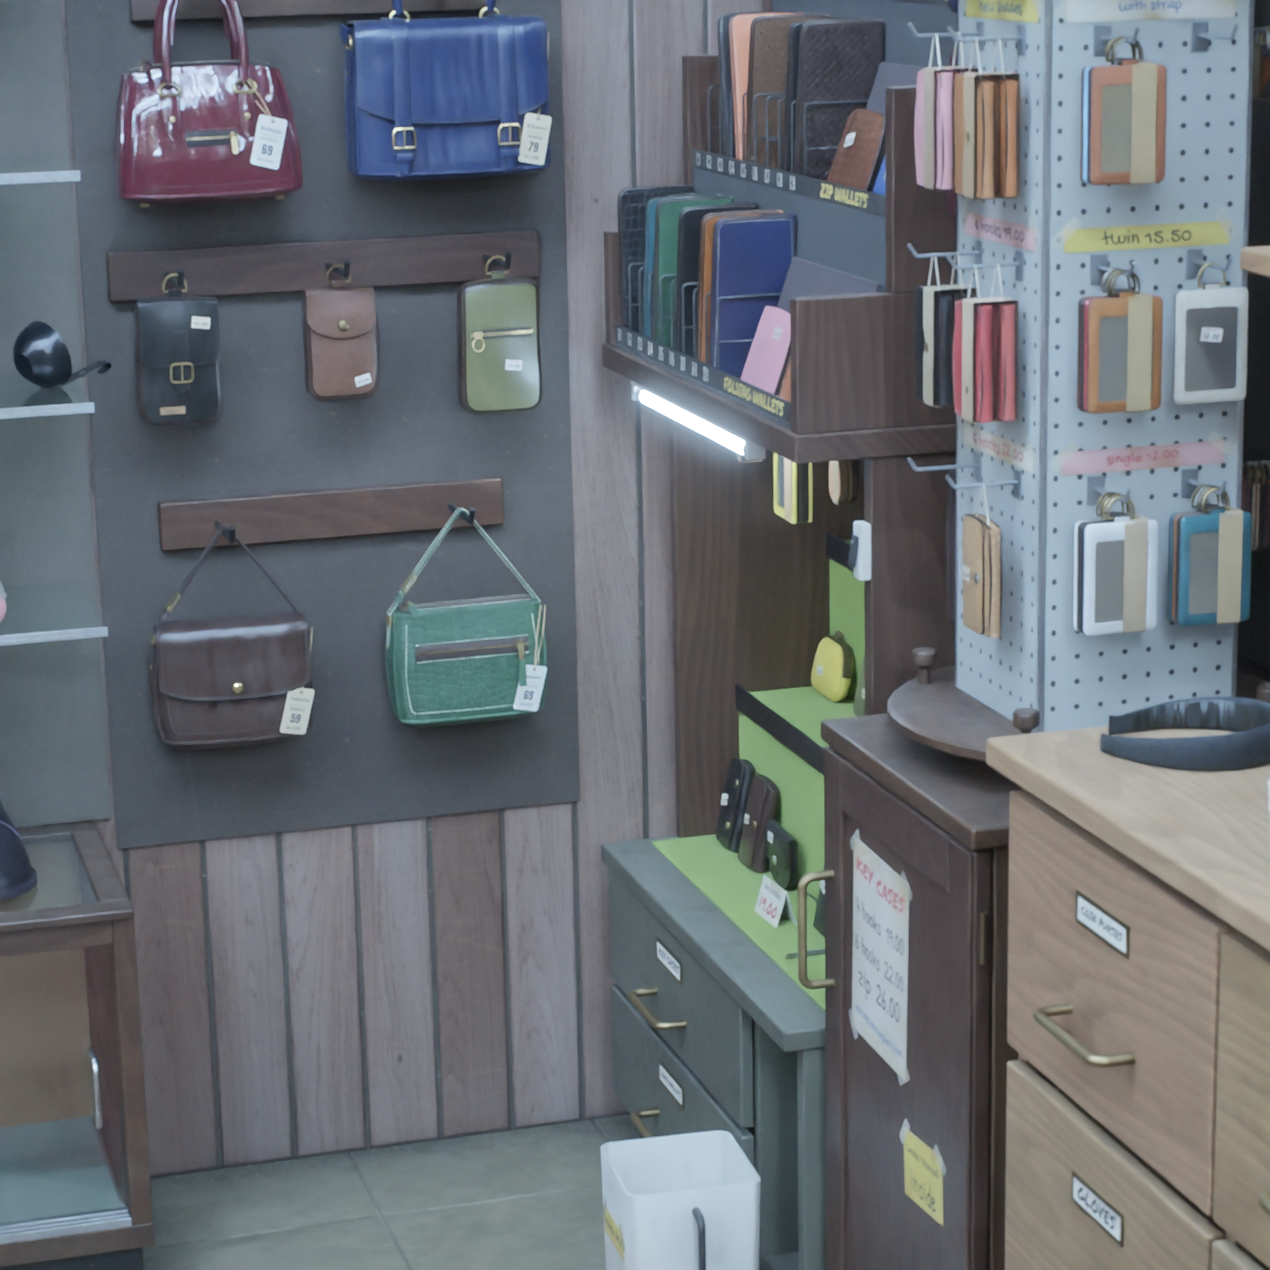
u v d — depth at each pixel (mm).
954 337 2933
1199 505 2903
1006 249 2939
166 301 3649
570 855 4056
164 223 3718
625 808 4064
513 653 3851
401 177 3673
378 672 3920
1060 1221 2673
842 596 3930
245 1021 3977
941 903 2958
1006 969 2901
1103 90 2774
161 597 3818
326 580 3874
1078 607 2895
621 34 3832
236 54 3648
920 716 3049
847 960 3233
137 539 3794
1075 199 2852
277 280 3754
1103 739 2648
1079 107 2833
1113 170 2794
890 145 3144
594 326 3906
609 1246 3430
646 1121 3907
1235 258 2913
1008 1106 2765
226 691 3751
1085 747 2675
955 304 2987
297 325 3792
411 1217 3857
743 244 3428
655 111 3867
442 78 3656
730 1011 3519
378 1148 4070
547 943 4074
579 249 3878
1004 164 2853
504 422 3895
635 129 3866
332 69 3735
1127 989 2499
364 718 3929
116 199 3695
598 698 4018
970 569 2966
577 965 4095
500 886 4037
